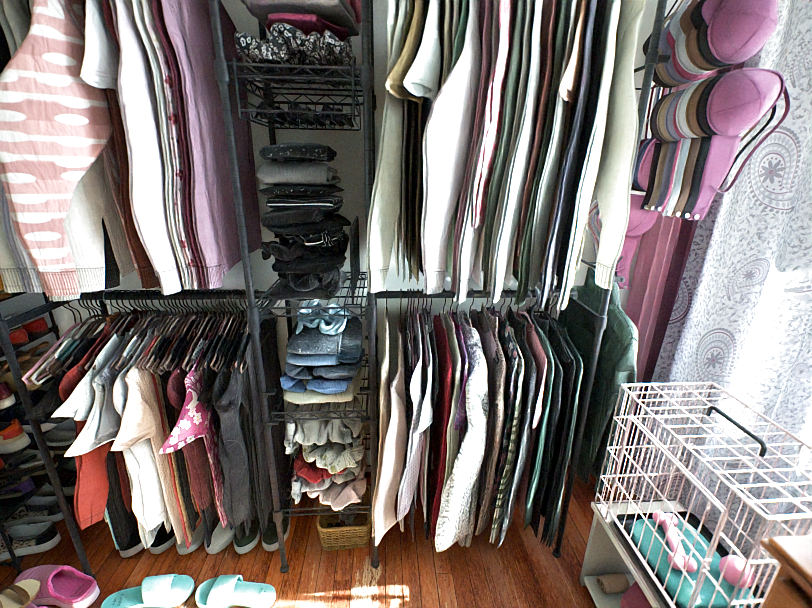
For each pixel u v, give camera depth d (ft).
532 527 4.576
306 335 3.780
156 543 4.455
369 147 2.951
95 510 3.690
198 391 3.539
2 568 4.310
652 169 3.745
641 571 3.279
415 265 3.474
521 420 4.106
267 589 4.058
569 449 3.885
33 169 2.585
